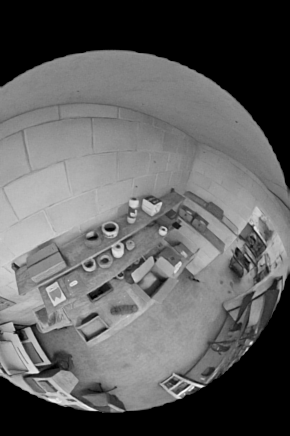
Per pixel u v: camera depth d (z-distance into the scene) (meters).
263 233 1.639
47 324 0.911
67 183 0.527
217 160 0.878
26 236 0.535
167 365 0.797
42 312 1.010
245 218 0.806
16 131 0.203
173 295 1.890
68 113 0.276
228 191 0.952
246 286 1.405
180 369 0.602
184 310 1.619
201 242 1.735
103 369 0.889
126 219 0.842
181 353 0.931
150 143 0.635
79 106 0.270
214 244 1.279
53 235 0.670
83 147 0.441
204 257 1.758
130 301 1.153
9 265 0.536
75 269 0.897
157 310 1.719
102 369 0.888
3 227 0.406
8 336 0.600
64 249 0.659
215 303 1.514
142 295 0.974
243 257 1.719
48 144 0.336
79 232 0.795
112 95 0.196
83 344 1.273
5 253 0.479
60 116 0.271
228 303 1.229
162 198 1.073
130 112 0.397
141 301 1.146
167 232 1.179
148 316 1.656
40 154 0.345
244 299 0.743
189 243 2.006
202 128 0.319
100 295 1.106
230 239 1.156
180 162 1.022
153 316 1.644
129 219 0.789
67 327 1.484
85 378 0.674
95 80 0.087
